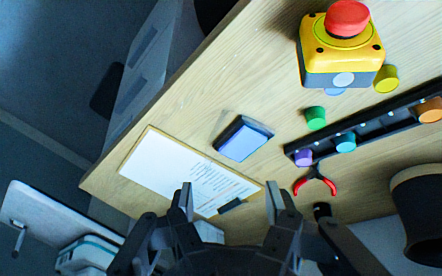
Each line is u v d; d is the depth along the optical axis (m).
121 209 0.963
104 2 1.289
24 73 1.804
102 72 1.603
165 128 0.599
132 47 1.227
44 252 1.964
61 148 2.290
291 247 0.139
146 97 0.774
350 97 0.426
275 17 0.375
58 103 1.925
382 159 0.491
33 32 1.538
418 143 0.448
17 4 1.436
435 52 0.350
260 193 0.660
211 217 0.812
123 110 0.940
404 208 0.478
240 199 0.691
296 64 0.413
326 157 0.503
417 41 0.347
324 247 0.153
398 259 0.565
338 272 0.150
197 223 0.850
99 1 1.293
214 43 0.427
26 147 2.169
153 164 0.700
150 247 0.193
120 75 1.523
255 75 0.446
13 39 1.619
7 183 2.012
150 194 0.827
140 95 0.835
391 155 0.480
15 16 1.495
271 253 0.136
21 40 1.606
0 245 1.854
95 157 2.295
